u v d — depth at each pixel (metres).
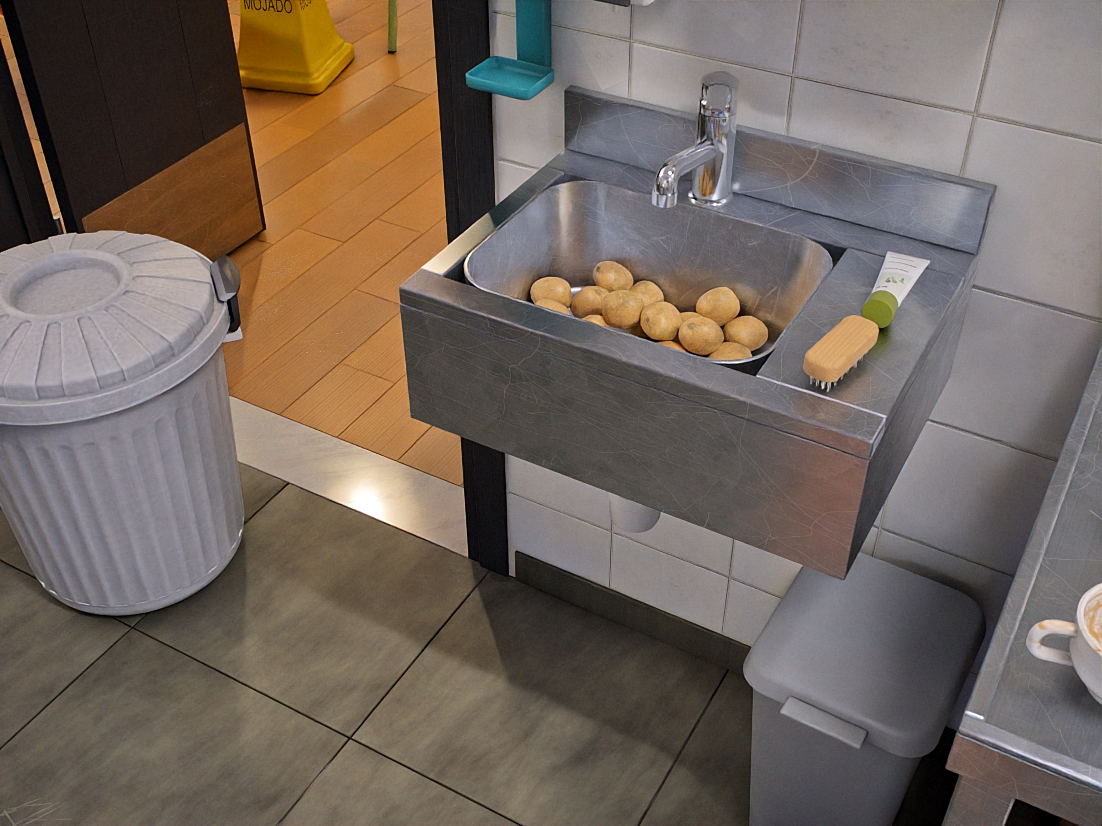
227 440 2.019
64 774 1.824
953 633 1.524
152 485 1.879
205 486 1.969
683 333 1.380
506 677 1.963
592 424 1.269
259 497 2.291
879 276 1.285
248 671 1.973
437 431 2.440
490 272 1.396
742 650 1.927
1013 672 0.861
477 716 1.904
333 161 3.328
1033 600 0.914
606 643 2.017
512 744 1.864
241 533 2.160
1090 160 1.244
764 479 1.191
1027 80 1.231
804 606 1.559
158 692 1.941
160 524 1.934
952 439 1.516
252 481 2.326
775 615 1.548
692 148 1.348
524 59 1.495
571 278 1.545
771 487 1.193
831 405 1.142
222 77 2.734
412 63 3.831
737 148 1.419
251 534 2.216
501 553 2.098
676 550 1.883
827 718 1.438
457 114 1.612
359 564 2.157
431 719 1.900
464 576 2.134
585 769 1.829
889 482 1.283
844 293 1.287
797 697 1.463
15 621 2.057
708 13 1.364
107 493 1.848
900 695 1.450
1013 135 1.269
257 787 1.806
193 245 2.816
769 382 1.169
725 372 1.181
